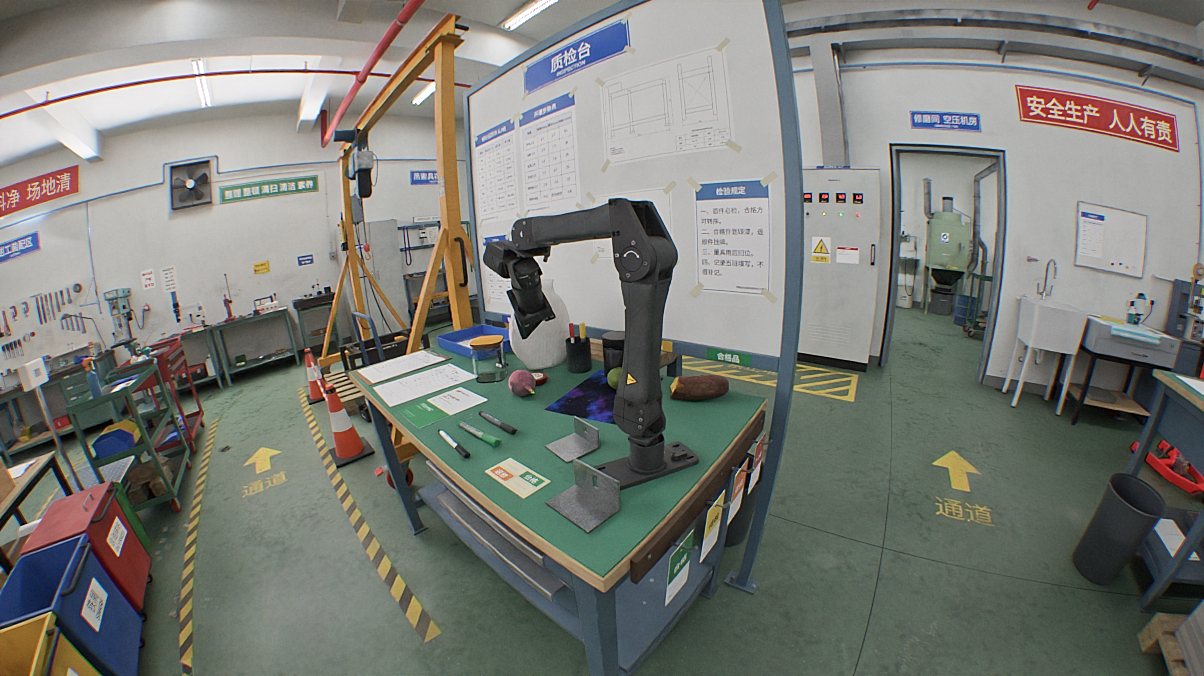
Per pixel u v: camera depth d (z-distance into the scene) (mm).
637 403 581
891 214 2584
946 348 3124
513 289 712
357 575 1137
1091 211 1148
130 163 1983
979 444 1498
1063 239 1420
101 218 1825
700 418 803
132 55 762
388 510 1559
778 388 874
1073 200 1262
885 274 2671
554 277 1337
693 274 972
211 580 876
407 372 1201
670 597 520
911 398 2219
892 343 3466
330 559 1192
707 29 721
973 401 1974
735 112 762
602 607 519
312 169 4075
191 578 835
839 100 2338
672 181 933
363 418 2528
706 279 949
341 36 1901
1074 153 1130
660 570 1035
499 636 954
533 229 617
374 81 3509
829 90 2336
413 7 1695
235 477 1633
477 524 704
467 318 1896
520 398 969
